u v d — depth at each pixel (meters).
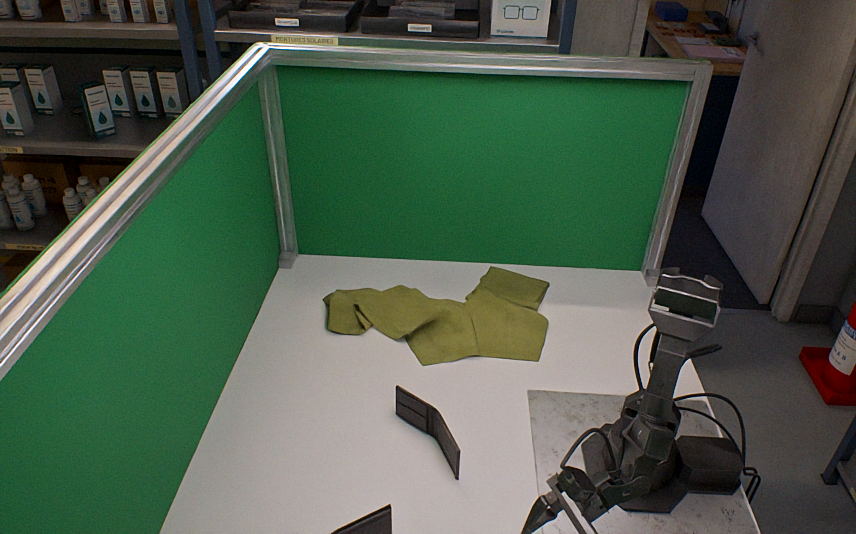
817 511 2.116
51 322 0.811
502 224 1.821
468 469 1.284
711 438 1.280
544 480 1.252
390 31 1.934
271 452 1.309
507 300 1.696
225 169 1.396
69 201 2.396
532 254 1.872
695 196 3.961
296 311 1.688
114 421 0.981
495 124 1.657
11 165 2.566
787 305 2.899
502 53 1.550
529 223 1.815
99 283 0.921
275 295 1.744
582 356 1.568
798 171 2.739
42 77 2.323
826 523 2.078
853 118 2.434
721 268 3.308
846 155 2.488
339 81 1.616
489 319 1.668
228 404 1.415
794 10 2.783
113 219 0.874
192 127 1.126
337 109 1.657
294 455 1.304
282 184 1.742
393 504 1.215
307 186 1.786
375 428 1.365
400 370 1.511
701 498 1.226
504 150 1.695
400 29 1.929
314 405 1.416
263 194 1.675
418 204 1.799
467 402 1.432
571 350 1.585
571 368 1.532
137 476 1.064
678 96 1.593
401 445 1.329
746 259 3.189
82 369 0.887
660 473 1.200
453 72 1.549
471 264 1.891
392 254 1.898
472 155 1.708
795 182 2.761
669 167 1.683
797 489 2.189
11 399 0.739
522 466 1.293
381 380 1.482
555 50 1.899
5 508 0.735
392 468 1.282
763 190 3.040
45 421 0.807
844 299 2.842
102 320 0.934
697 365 2.697
